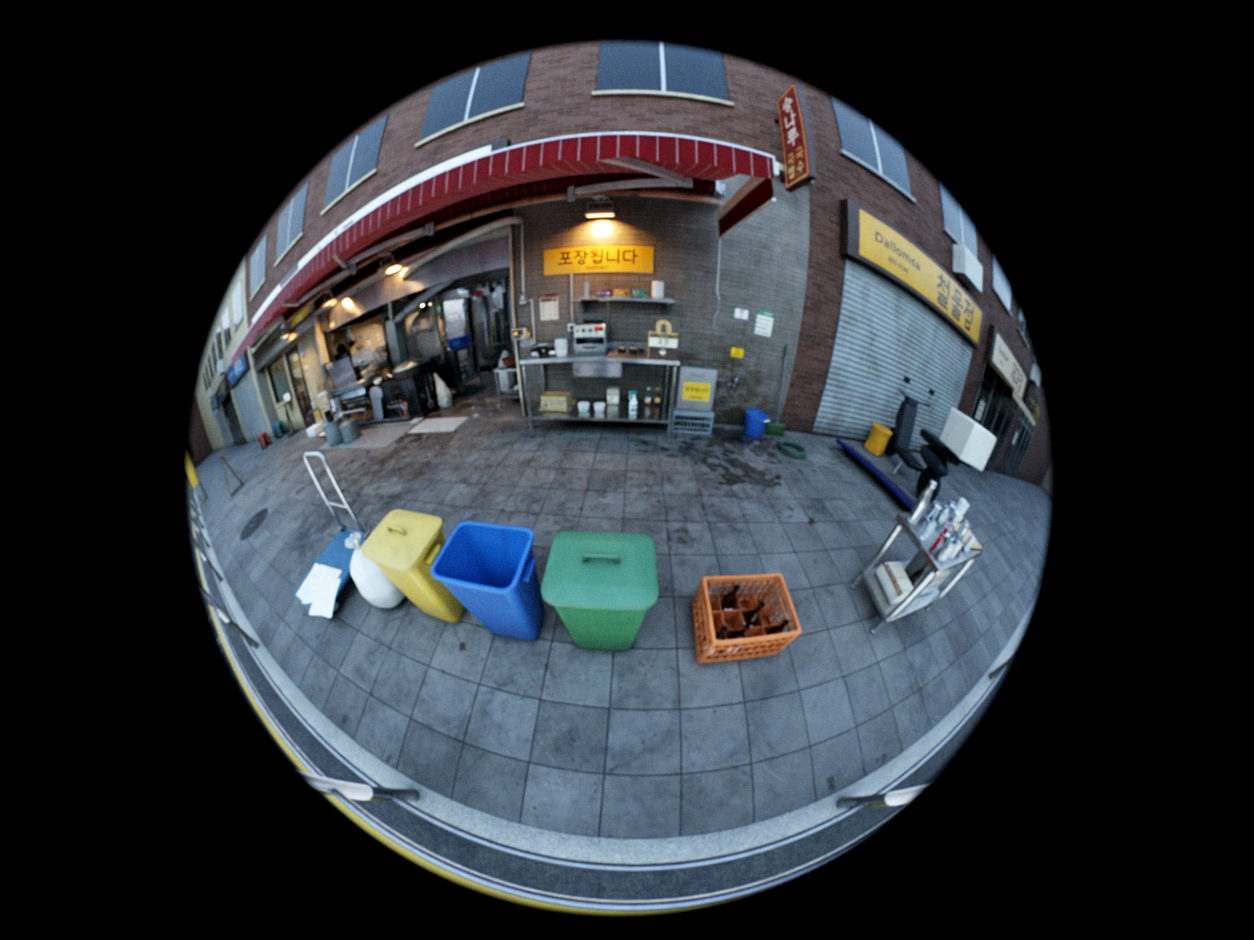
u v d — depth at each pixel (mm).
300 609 873
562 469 2376
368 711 613
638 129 1303
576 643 1082
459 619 1162
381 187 1298
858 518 1823
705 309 2551
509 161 759
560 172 1343
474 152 1281
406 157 1103
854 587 1267
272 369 3060
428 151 1155
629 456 2575
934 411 2629
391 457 2557
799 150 922
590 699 923
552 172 1309
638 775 640
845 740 566
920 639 823
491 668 991
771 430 3079
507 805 472
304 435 3509
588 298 2353
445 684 873
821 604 1234
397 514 1008
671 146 714
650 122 1225
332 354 3051
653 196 1776
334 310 2328
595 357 2377
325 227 1326
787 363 2773
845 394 2846
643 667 1054
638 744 756
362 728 523
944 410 2559
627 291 2353
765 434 3118
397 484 2128
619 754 719
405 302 3231
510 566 1143
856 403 2888
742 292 2384
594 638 1003
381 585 1020
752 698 878
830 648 998
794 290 2258
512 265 2317
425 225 1806
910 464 2181
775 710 806
